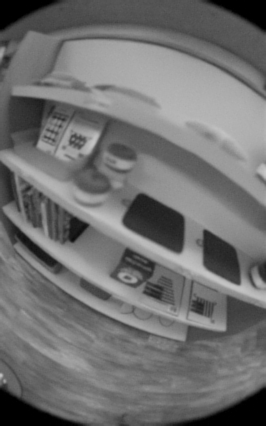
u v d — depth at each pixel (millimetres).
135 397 343
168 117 384
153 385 442
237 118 300
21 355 353
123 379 459
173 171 478
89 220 380
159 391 398
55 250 560
